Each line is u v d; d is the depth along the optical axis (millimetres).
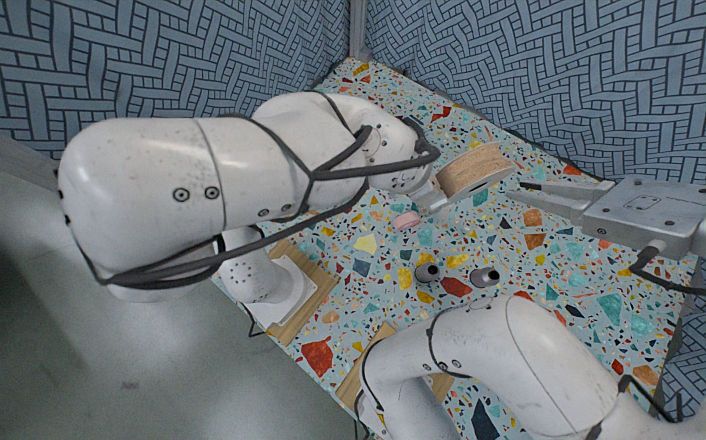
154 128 131
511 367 184
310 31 747
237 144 150
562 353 177
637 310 618
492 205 721
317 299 622
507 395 191
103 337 1347
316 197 195
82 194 115
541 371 175
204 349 1319
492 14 620
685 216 244
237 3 529
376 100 865
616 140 651
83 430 1205
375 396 318
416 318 620
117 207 118
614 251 669
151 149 124
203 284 1436
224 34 542
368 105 278
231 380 1267
